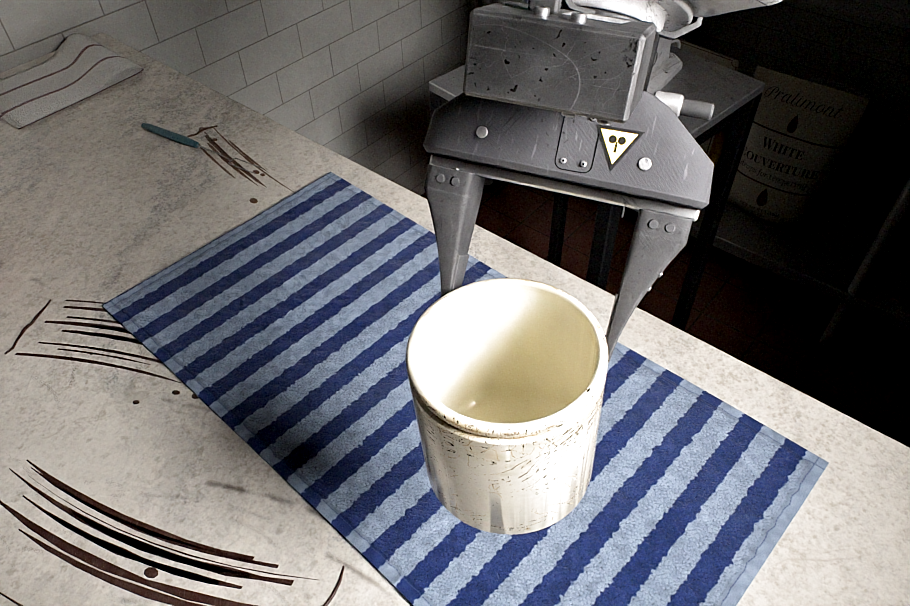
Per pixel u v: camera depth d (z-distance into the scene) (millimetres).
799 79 1645
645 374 649
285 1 1422
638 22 282
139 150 913
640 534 543
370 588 521
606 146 333
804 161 1708
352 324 695
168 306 714
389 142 1888
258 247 775
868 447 598
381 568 527
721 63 1738
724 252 2093
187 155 904
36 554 542
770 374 1780
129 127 950
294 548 543
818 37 2014
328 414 622
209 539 549
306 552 541
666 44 1097
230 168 883
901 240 1792
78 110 981
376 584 523
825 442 602
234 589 522
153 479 585
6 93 1000
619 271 2042
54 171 883
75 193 852
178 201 839
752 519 550
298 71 1532
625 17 321
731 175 1218
